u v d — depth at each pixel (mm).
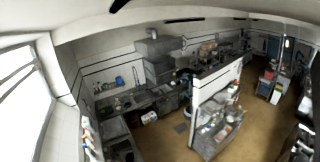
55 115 1201
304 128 775
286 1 501
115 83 3260
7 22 260
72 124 1316
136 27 3086
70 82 1715
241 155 1782
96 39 2715
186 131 2974
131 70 3419
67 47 2022
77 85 2087
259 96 3323
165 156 2371
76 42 2496
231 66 1978
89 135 1267
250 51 5706
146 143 2812
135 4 1364
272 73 2627
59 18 847
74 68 2209
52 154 695
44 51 1212
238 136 2300
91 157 1056
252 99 3332
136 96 3526
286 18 2007
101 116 2712
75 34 1435
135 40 3196
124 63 3256
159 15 1930
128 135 2163
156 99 3203
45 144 725
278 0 591
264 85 3479
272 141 1620
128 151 2087
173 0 1407
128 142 2132
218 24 4567
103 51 2895
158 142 2797
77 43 2516
